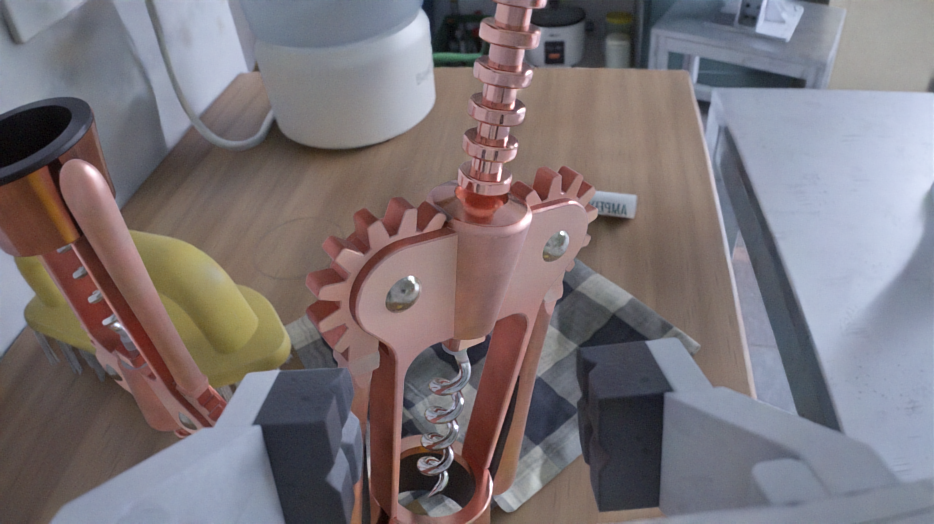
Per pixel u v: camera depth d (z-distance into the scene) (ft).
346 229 1.355
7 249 0.477
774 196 1.506
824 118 1.754
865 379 1.102
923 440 0.998
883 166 1.570
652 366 0.279
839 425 1.044
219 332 0.933
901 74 6.334
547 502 0.878
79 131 0.462
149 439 0.994
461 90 1.774
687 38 5.275
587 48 7.895
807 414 1.204
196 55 1.776
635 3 7.671
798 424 0.222
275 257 1.305
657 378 0.269
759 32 5.160
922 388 1.074
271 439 0.261
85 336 1.004
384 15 1.592
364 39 1.487
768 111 1.796
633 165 1.454
